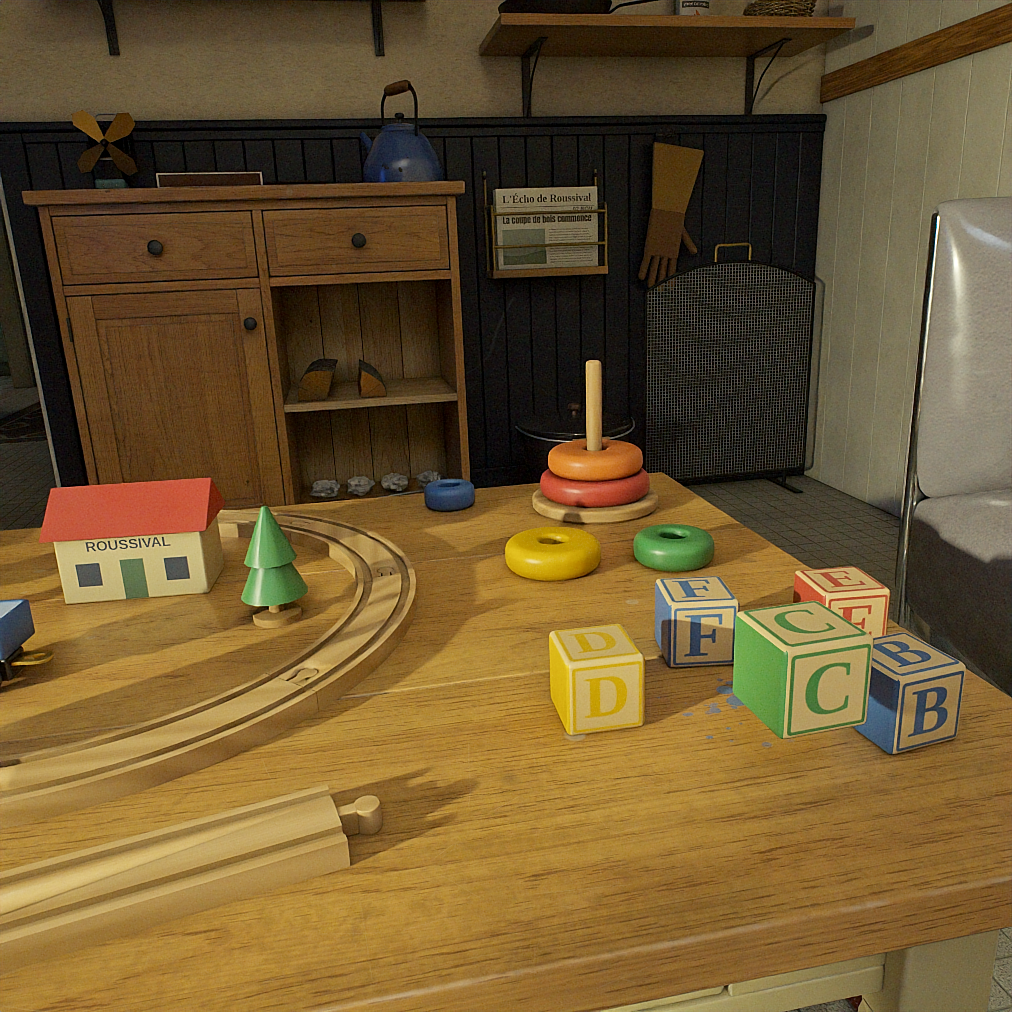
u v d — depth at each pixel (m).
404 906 0.305
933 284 0.830
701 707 0.430
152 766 0.379
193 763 0.391
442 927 0.295
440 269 2.012
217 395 1.871
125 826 0.355
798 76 2.289
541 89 2.171
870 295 2.187
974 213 0.796
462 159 2.159
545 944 0.286
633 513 0.727
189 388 1.856
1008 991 0.791
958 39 1.794
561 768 0.383
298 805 0.350
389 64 2.087
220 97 2.034
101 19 1.945
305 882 0.319
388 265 1.866
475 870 0.322
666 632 0.469
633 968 0.284
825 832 0.335
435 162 1.916
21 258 2.020
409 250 1.864
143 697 0.462
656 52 2.153
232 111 2.047
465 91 2.137
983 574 0.754
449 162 2.154
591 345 2.356
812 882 0.309
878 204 2.122
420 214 1.851
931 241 0.823
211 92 2.028
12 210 1.990
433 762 0.392
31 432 3.769
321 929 0.296
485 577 0.616
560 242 2.189
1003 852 0.320
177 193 1.729
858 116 2.169
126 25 1.958
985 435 0.823
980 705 0.421
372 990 0.271
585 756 0.392
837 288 2.330
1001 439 0.818
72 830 0.354
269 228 1.799
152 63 1.988
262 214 1.809
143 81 1.994
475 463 2.383
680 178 2.234
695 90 2.247
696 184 2.292
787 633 0.329
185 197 1.733
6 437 3.675
